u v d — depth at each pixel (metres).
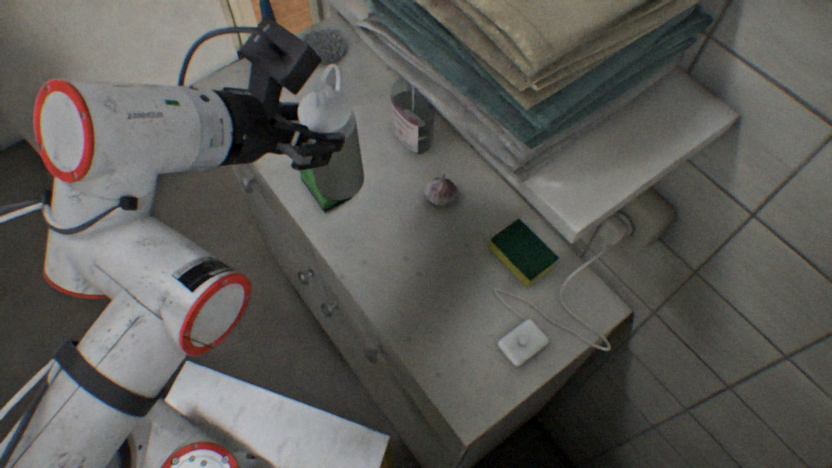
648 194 0.752
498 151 0.539
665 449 1.124
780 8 0.499
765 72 0.543
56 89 0.435
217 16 2.195
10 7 1.687
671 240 0.783
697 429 0.986
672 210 0.744
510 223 1.034
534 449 1.664
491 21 0.443
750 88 0.565
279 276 1.928
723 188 0.660
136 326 0.448
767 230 0.640
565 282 0.924
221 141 0.529
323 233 1.022
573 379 1.313
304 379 1.760
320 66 1.219
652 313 0.913
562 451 1.656
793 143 0.558
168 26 2.084
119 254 0.468
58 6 1.778
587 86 0.484
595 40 0.470
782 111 0.550
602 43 0.468
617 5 0.455
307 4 2.583
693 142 0.569
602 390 1.217
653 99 0.597
